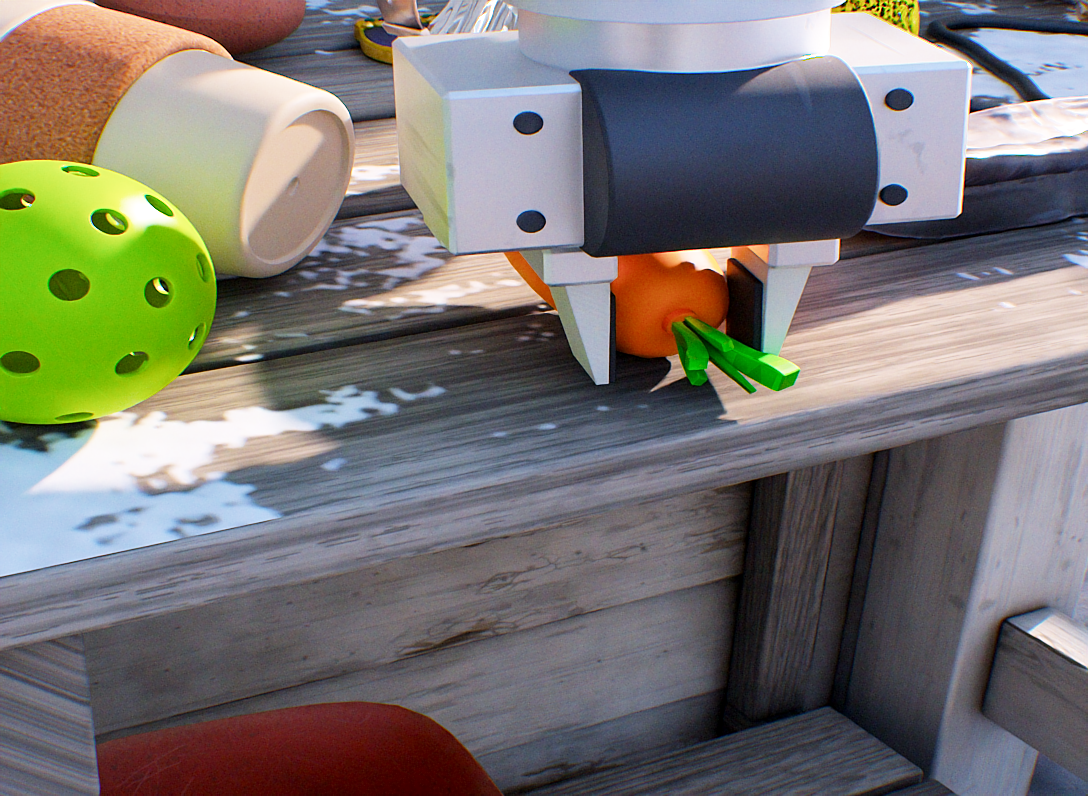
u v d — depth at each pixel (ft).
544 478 1.578
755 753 4.029
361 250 1.985
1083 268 2.013
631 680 4.134
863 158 1.471
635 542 3.940
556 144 1.493
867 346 1.811
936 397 1.754
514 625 3.877
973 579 3.942
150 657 3.502
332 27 2.761
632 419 1.656
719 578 4.091
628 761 4.277
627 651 4.094
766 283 1.656
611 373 1.676
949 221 2.058
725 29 1.468
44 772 1.538
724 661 4.243
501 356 1.763
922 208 1.582
